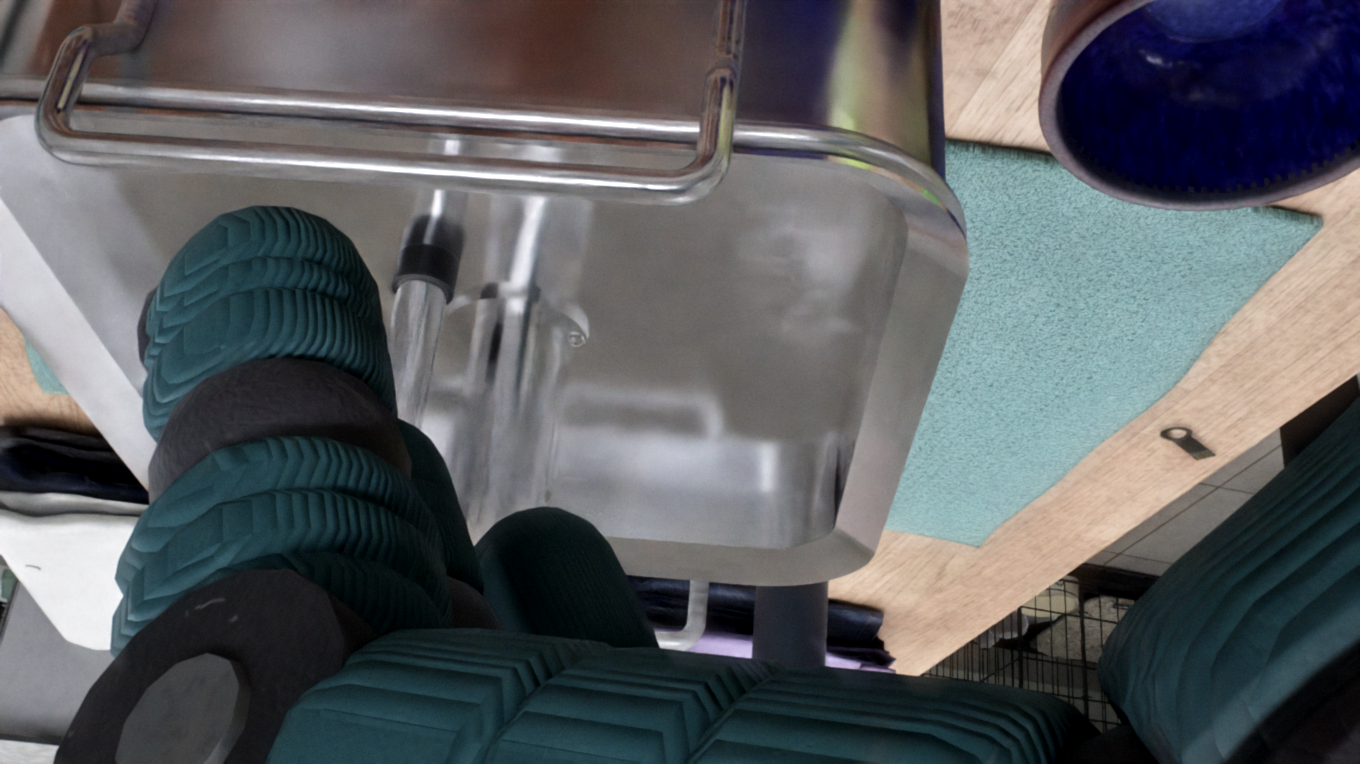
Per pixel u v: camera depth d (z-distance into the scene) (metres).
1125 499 0.886
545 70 0.222
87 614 1.068
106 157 0.196
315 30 0.227
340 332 0.070
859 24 0.229
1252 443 0.806
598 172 0.193
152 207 0.275
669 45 0.225
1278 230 0.618
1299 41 0.481
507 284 0.289
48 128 0.197
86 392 0.306
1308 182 0.478
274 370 0.066
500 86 0.221
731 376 0.315
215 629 0.052
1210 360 0.730
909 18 0.237
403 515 0.062
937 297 0.244
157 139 0.196
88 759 0.051
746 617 1.105
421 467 0.111
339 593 0.054
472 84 0.221
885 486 0.312
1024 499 0.887
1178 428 0.792
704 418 0.335
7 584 2.989
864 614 1.092
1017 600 1.058
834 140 0.213
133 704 0.052
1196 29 0.484
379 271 0.289
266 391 0.064
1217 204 0.492
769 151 0.210
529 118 0.214
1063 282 0.672
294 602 0.051
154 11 0.229
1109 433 0.799
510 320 0.294
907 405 0.278
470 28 0.227
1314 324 0.691
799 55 0.224
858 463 0.312
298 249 0.075
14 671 2.041
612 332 0.303
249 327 0.068
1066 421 0.792
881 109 0.223
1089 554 0.969
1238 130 0.499
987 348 0.732
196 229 0.281
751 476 0.361
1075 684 3.814
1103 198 0.609
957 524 0.930
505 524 0.123
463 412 0.285
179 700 0.050
